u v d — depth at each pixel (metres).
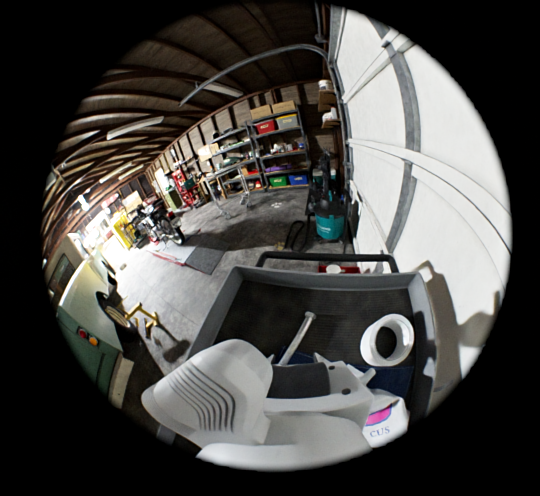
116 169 1.643
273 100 2.046
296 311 0.270
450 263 0.137
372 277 0.230
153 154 3.446
